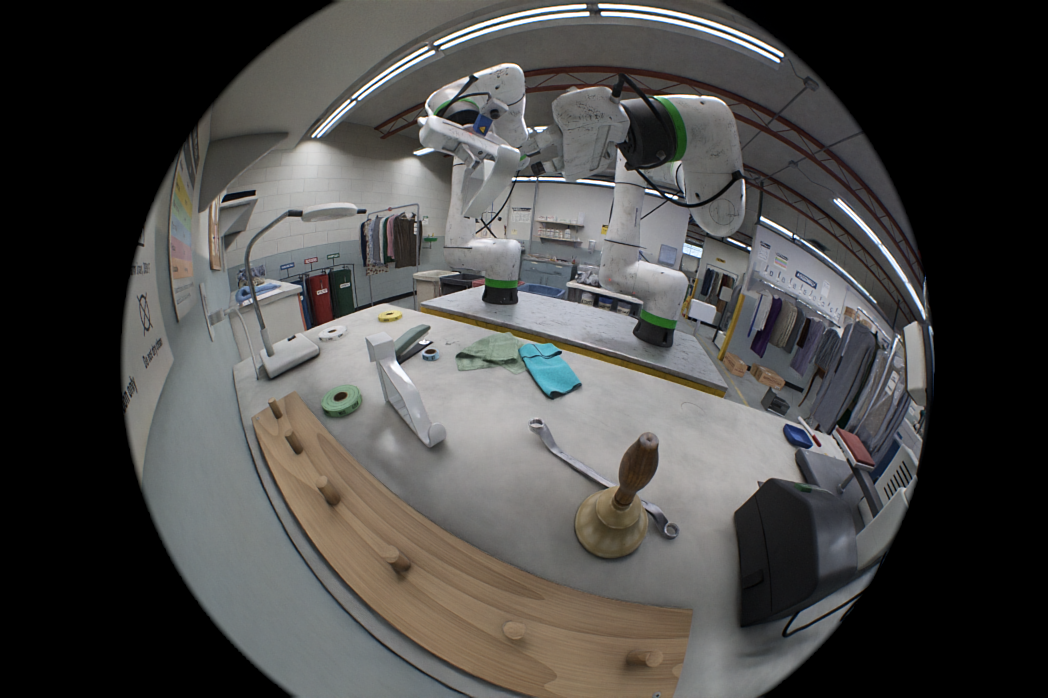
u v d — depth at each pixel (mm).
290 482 167
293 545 121
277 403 239
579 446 326
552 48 824
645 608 119
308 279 2127
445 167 3782
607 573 167
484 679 64
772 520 127
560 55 914
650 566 168
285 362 355
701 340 4078
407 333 490
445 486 244
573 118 144
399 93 1343
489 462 285
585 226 3770
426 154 3212
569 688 58
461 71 1162
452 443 304
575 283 1856
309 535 129
